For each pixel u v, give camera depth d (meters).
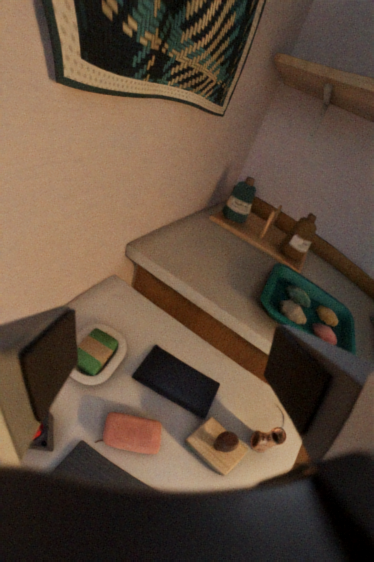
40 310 0.442
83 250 0.464
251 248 0.767
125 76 0.239
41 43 0.178
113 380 0.425
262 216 0.992
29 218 0.303
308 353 0.058
